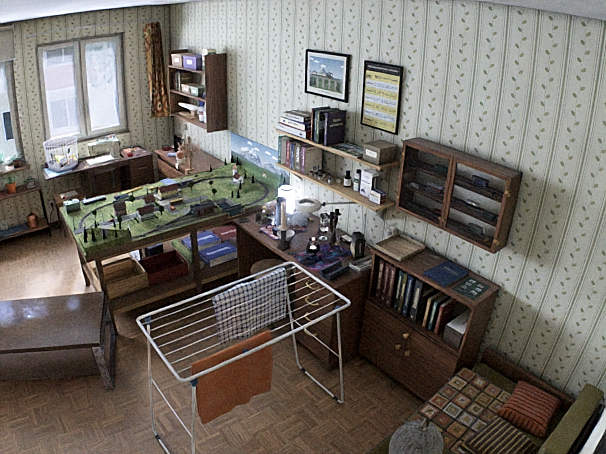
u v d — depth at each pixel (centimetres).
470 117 233.6
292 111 341.3
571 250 202.7
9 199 453.3
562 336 215.8
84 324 279.0
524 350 239.1
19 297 368.3
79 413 259.5
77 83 467.8
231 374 205.5
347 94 304.3
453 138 246.8
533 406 208.3
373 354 307.6
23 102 425.7
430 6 230.8
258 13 358.7
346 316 298.8
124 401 275.1
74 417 255.6
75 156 458.2
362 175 300.6
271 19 347.4
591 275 195.3
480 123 229.6
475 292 238.4
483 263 251.6
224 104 435.4
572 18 168.2
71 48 447.7
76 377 289.3
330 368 312.0
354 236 307.3
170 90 483.0
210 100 424.0
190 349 328.3
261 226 350.1
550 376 226.1
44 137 467.8
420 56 248.0
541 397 213.1
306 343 323.9
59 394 271.8
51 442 233.4
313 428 265.4
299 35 326.5
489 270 249.1
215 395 204.7
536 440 197.4
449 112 243.9
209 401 202.3
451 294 238.1
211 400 203.3
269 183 412.4
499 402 226.0
